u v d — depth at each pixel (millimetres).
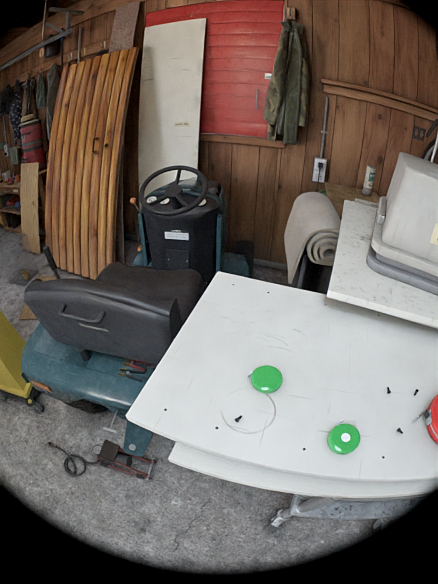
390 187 742
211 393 394
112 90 1822
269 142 1942
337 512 575
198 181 1798
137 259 1979
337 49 1412
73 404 1069
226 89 1841
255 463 297
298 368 434
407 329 493
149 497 904
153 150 2148
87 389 793
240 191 2249
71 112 1976
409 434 296
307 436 326
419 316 453
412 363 416
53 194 2224
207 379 417
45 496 766
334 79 1548
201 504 896
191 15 1553
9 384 1130
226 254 1952
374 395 372
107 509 805
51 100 2155
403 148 1613
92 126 1941
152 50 1760
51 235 2358
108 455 932
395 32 1156
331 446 300
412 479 232
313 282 1461
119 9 1589
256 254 2505
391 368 414
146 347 713
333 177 1934
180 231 1520
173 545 692
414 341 462
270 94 1661
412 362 418
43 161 2513
